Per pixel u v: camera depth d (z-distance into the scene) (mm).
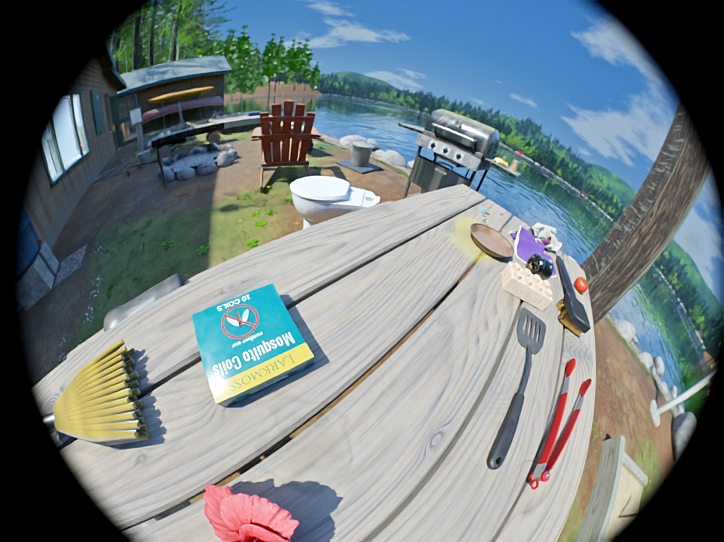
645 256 746
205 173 2064
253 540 80
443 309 354
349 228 462
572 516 363
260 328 235
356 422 210
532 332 347
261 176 1896
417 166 1890
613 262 1001
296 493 140
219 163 2219
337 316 305
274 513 91
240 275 315
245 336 222
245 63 35923
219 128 2958
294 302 316
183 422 151
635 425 721
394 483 165
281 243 387
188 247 1240
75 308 566
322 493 146
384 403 231
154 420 135
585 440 194
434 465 198
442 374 271
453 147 1527
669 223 508
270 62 43254
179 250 1200
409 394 244
